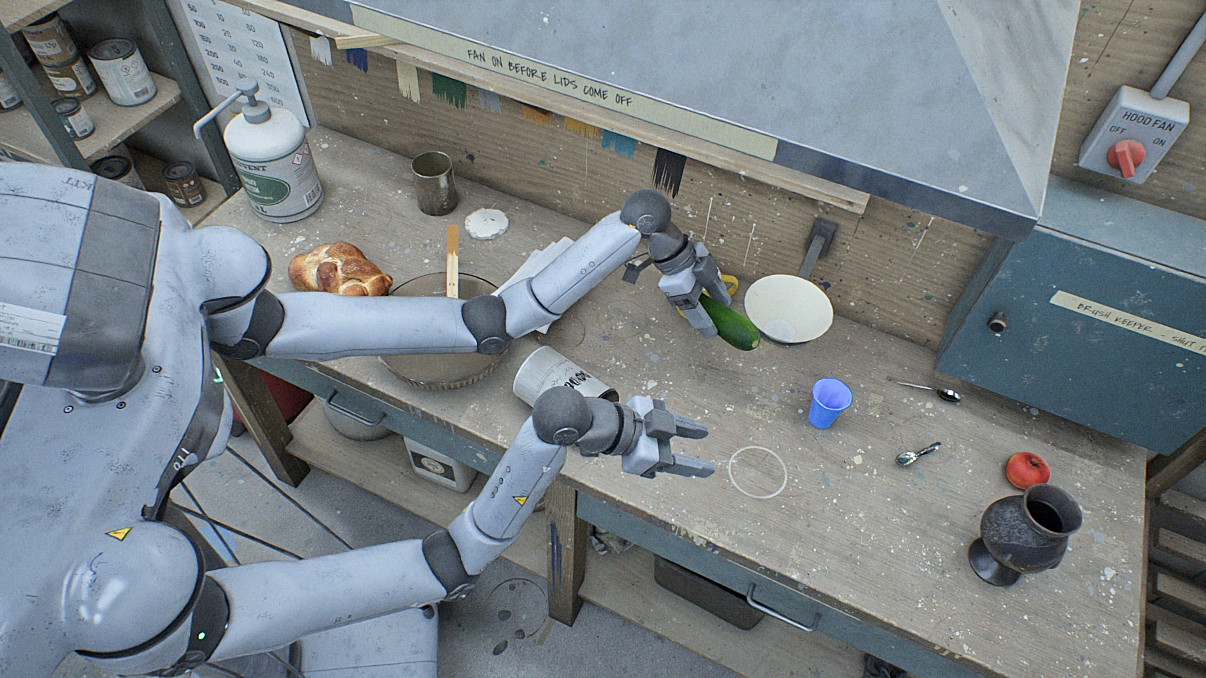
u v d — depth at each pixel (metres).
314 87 1.834
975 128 0.681
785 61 0.718
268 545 1.224
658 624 1.916
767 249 1.574
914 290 1.484
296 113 1.968
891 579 1.272
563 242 1.610
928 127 0.695
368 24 0.873
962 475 1.397
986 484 1.388
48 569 0.716
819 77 0.713
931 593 1.260
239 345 1.084
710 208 1.563
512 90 1.335
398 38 0.868
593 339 1.552
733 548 1.293
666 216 1.149
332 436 2.200
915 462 1.410
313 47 1.737
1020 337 1.278
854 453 1.416
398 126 1.802
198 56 1.987
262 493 2.289
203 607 0.839
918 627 1.225
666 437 1.007
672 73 0.761
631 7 0.752
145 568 0.741
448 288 1.563
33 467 0.775
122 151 2.330
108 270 0.704
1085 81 1.093
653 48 0.759
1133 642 1.226
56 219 0.705
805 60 0.712
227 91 2.030
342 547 2.198
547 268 1.223
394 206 1.762
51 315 0.653
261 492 2.291
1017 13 0.781
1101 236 1.123
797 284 1.364
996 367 1.345
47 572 0.715
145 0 1.846
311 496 2.290
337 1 0.870
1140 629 1.401
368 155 1.867
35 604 0.702
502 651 2.043
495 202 1.785
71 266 0.685
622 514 1.428
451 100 1.665
